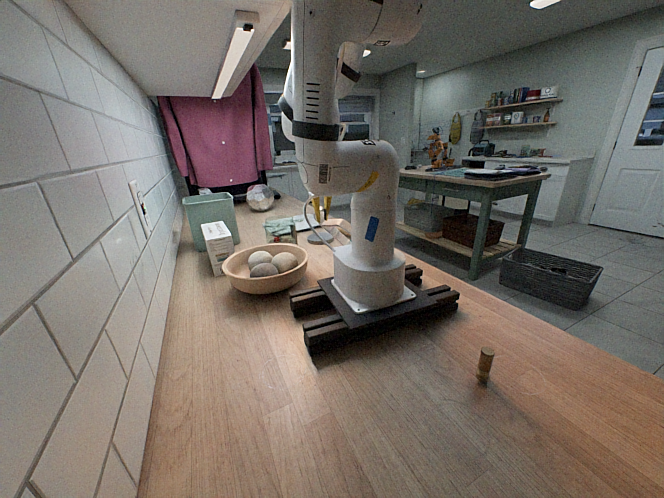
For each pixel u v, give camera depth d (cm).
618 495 25.0
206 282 68.7
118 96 56.6
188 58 64.4
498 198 216.5
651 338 164.1
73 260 24.9
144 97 94.3
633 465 27.2
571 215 369.3
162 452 30.5
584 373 37.7
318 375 39.6
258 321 52.4
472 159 435.9
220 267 71.1
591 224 362.3
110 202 37.8
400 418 32.9
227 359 43.4
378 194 41.8
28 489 15.0
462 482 26.5
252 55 65.5
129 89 70.4
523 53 391.9
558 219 356.2
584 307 195.7
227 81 81.7
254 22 44.0
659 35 278.7
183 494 26.7
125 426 27.6
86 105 37.1
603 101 327.3
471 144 494.4
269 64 411.3
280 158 481.4
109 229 35.2
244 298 60.6
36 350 17.9
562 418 32.0
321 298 53.2
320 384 38.1
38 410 16.9
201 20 45.7
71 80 33.8
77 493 18.7
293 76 32.4
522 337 44.9
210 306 58.2
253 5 41.6
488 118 446.2
